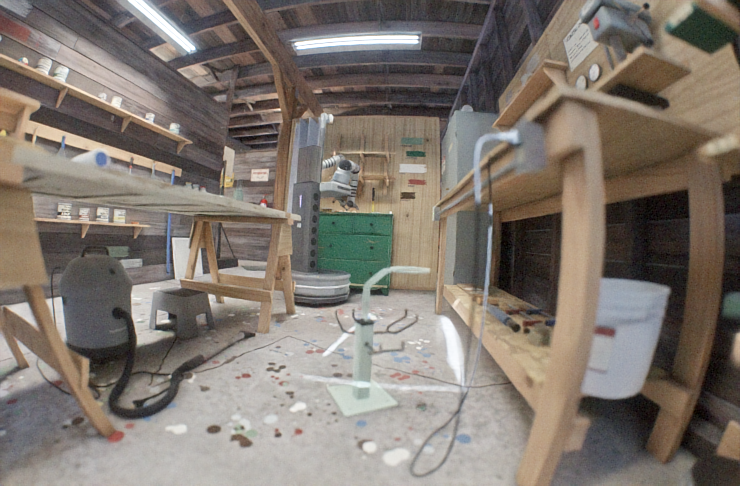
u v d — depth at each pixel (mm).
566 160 460
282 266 1869
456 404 855
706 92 368
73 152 1449
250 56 3480
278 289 1943
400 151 3302
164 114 2422
